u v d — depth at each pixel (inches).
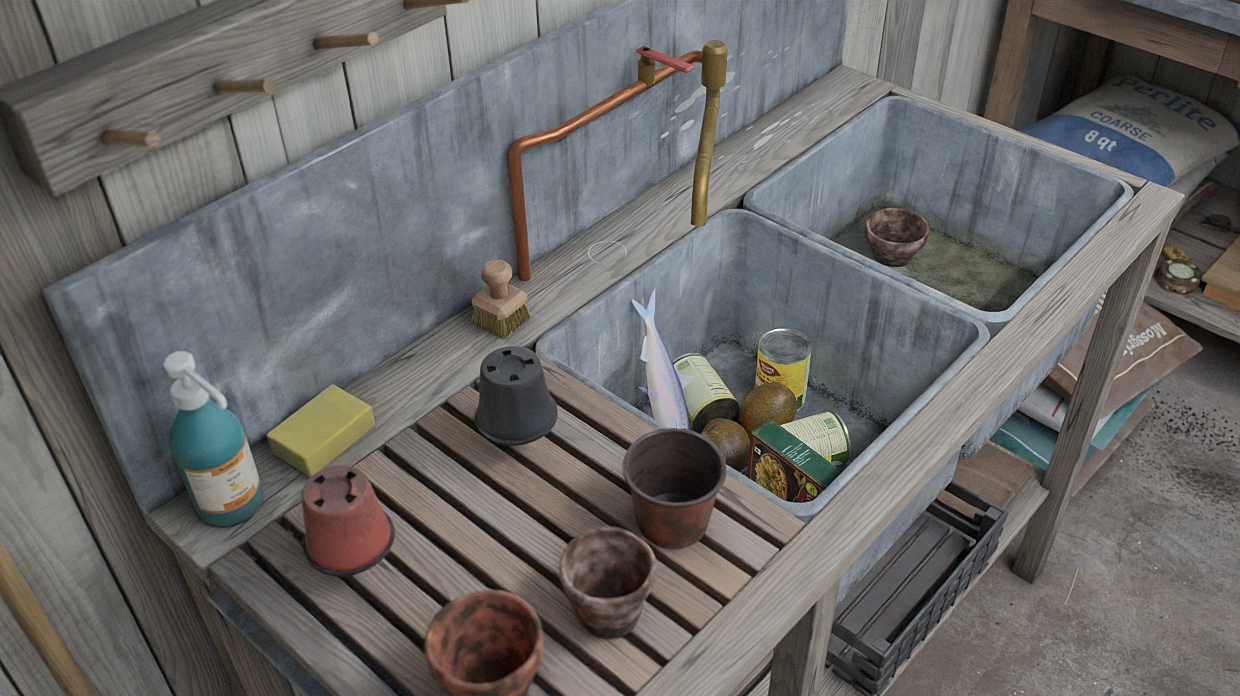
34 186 39.56
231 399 48.78
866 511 47.55
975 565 71.89
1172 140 97.19
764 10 65.95
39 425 44.09
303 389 51.76
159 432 46.64
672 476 47.84
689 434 46.42
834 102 72.09
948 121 70.79
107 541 49.08
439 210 53.19
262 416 50.59
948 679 79.76
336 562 43.53
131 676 53.80
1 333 41.09
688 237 61.86
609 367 61.43
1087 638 81.99
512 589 45.02
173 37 39.37
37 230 40.37
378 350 54.35
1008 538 76.59
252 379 49.17
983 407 51.89
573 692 41.59
